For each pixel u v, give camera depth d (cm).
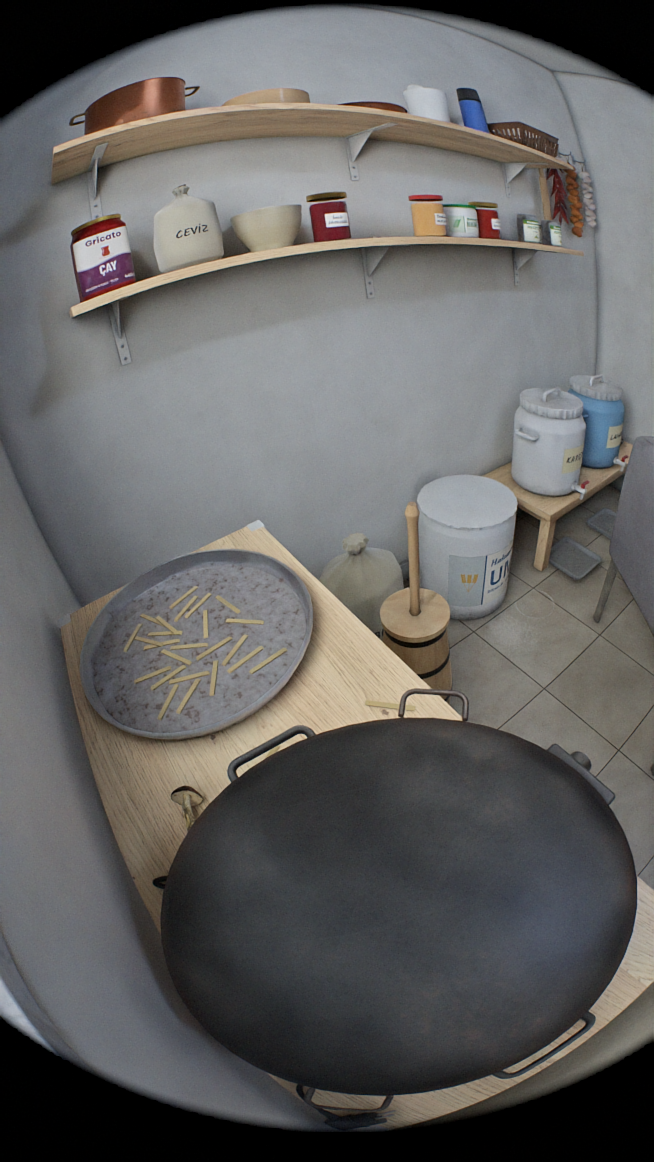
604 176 115.5
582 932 20.7
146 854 40.1
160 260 69.3
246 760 43.1
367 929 23.7
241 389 109.5
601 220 136.8
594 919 21.4
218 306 94.4
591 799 30.7
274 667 59.7
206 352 99.2
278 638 63.6
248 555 75.4
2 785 27.4
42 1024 5.6
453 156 96.4
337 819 31.4
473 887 25.2
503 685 138.6
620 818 95.4
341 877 27.3
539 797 30.8
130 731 50.1
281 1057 15.5
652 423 179.1
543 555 170.8
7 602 52.4
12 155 36.2
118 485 103.4
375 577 133.3
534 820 29.1
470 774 33.4
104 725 54.4
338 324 114.1
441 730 38.5
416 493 163.7
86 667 60.0
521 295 142.9
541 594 166.5
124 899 35.2
